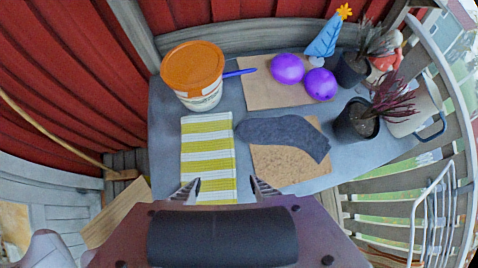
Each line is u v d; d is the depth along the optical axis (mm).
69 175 823
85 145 1049
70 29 281
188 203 139
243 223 68
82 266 232
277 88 435
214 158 382
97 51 394
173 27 385
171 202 126
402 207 442
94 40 335
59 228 605
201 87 307
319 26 405
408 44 344
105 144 1109
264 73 453
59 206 681
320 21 389
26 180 463
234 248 59
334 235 66
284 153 377
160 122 425
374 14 346
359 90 426
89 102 609
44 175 598
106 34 335
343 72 386
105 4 270
